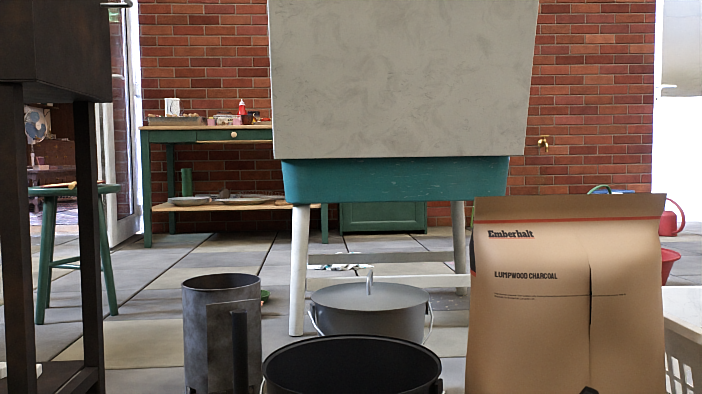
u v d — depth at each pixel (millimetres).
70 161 9261
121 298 2257
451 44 1582
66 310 2091
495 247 849
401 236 3867
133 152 4076
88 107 951
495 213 865
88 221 962
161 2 4128
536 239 853
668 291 1149
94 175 970
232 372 1176
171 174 4106
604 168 4392
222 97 4194
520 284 825
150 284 2497
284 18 1535
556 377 827
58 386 886
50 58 750
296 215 1731
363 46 1569
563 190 4384
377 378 992
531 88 4321
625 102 4369
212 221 4252
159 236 4056
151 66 4152
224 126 3494
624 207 882
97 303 974
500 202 861
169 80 4165
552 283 820
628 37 4339
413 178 1715
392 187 1715
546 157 4361
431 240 3663
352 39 1562
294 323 1733
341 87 1599
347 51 1571
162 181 4212
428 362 915
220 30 4164
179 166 4207
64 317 1998
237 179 4237
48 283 2113
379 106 1622
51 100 929
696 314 1146
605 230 872
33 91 807
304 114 1616
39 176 5883
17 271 728
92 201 960
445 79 1610
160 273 2743
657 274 857
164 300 2215
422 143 1662
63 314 2037
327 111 1617
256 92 4206
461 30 1572
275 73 1577
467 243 3524
